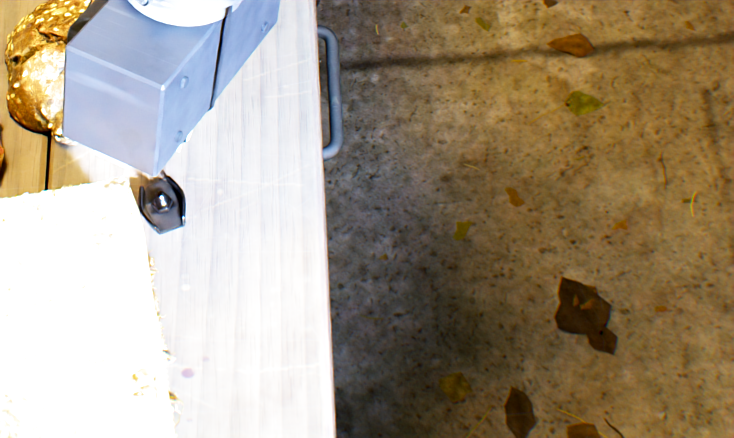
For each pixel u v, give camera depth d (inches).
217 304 33.52
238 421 31.95
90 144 30.51
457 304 65.85
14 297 29.86
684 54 70.98
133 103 29.19
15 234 30.65
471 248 67.21
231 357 32.78
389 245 67.92
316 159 35.21
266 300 33.39
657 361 63.06
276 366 32.50
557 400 62.81
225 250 34.23
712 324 63.57
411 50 73.49
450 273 66.71
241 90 36.55
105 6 30.20
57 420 28.99
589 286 65.32
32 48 36.65
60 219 30.72
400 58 73.33
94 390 28.52
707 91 69.70
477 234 67.54
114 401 28.39
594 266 65.83
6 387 28.98
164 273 34.15
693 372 62.57
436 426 63.01
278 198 34.76
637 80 70.60
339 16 75.26
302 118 35.84
